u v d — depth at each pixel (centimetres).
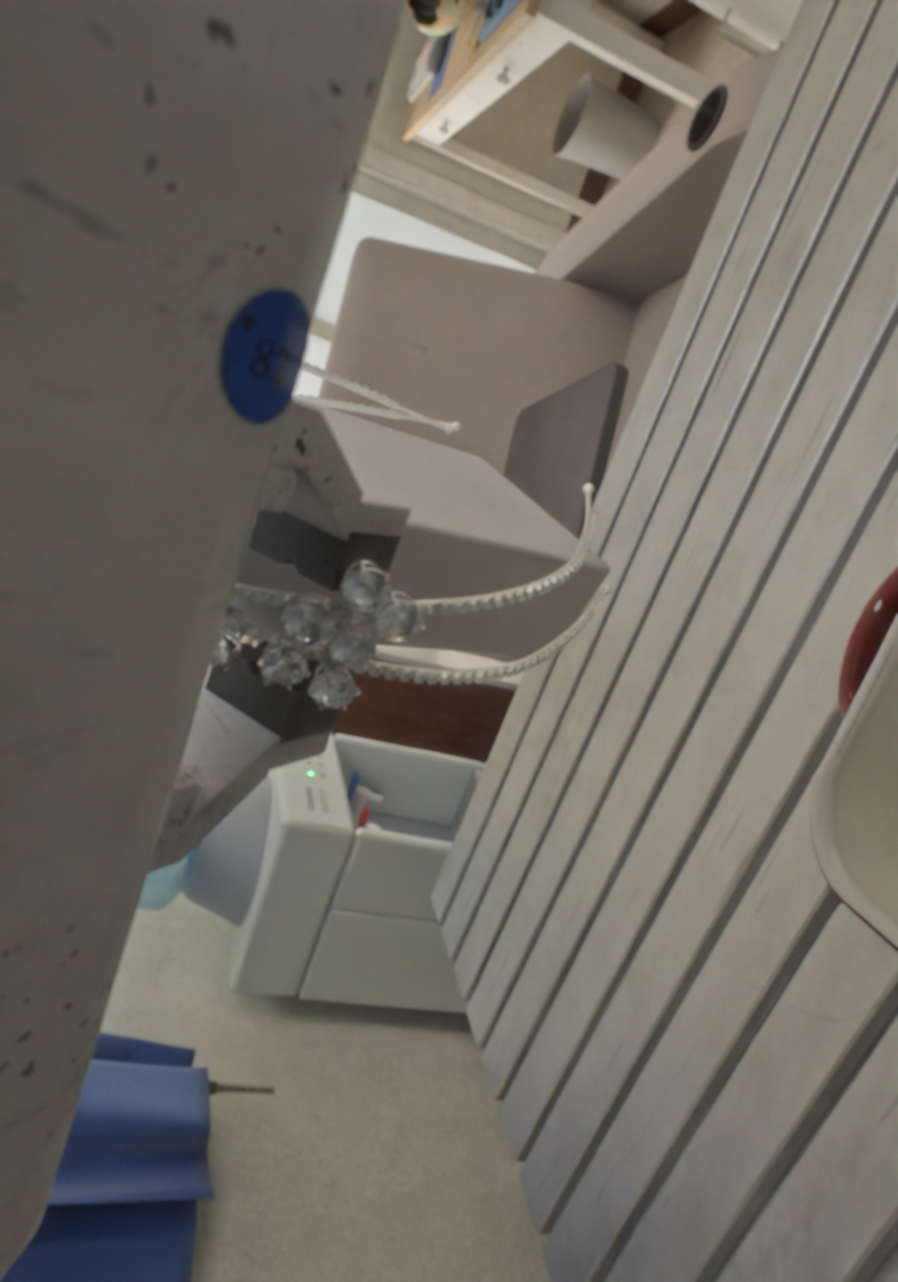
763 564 47.5
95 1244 88.0
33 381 6.1
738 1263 38.2
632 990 49.8
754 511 49.2
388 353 147.0
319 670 14.0
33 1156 10.8
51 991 9.5
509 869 68.4
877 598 30.0
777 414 49.2
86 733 8.1
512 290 147.1
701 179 115.8
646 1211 46.2
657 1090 45.7
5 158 5.3
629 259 140.4
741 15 154.2
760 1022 41.2
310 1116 114.1
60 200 5.7
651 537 59.4
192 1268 92.0
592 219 141.8
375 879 120.0
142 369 6.8
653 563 58.4
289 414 9.6
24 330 5.9
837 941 37.0
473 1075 130.6
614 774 57.7
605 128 251.7
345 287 152.1
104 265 6.1
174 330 6.9
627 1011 49.8
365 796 137.3
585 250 143.1
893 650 28.2
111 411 6.7
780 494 47.4
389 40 7.5
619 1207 46.5
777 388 49.8
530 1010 60.2
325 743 14.3
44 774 7.9
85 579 7.3
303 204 7.4
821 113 52.0
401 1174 110.6
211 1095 112.1
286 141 6.9
